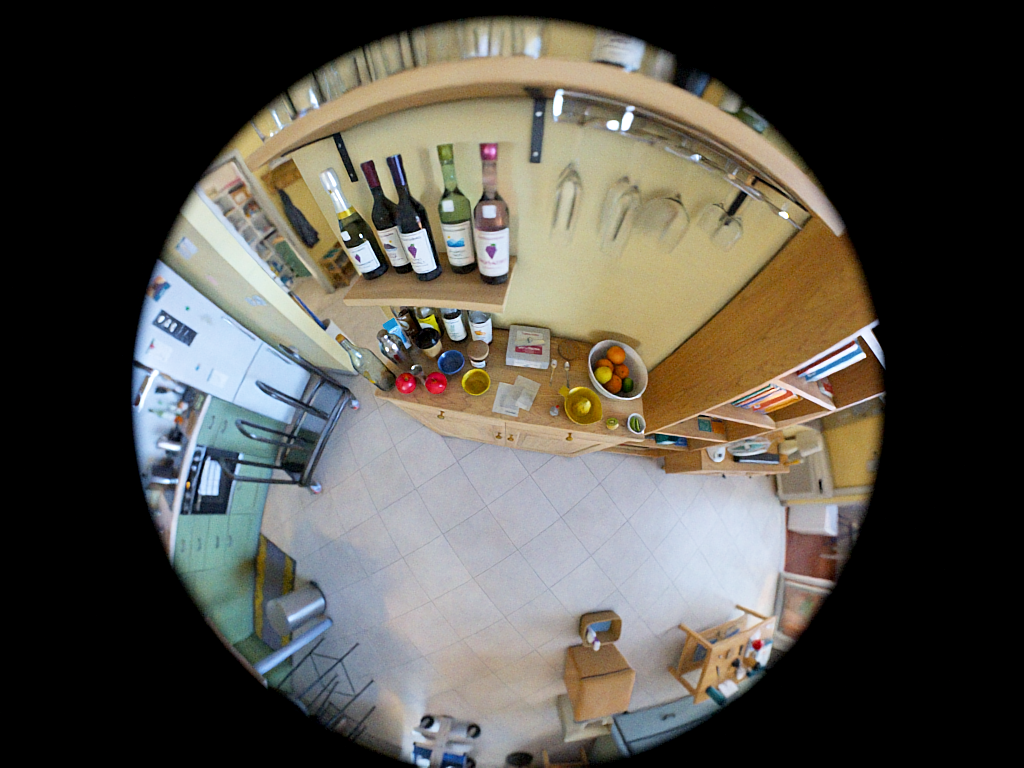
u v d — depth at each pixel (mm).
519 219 424
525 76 84
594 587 1143
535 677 836
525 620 1053
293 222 1269
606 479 1460
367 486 1397
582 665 744
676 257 400
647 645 885
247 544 911
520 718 644
